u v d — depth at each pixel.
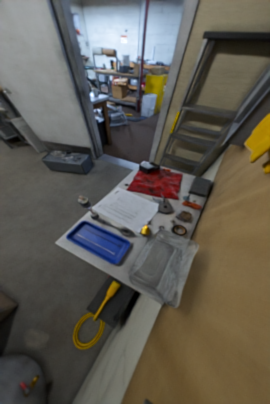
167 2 3.416
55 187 1.784
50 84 1.305
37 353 0.845
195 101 1.006
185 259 0.474
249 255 0.233
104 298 0.773
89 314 0.963
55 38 0.999
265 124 0.251
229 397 0.143
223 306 0.218
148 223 0.586
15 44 1.087
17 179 1.865
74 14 4.215
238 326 0.179
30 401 0.658
